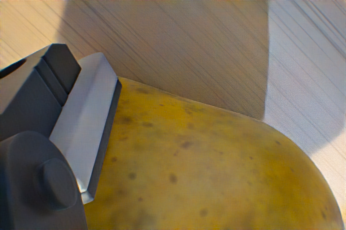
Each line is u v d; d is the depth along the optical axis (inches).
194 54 5.43
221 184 3.43
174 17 5.30
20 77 2.54
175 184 3.37
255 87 5.54
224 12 5.25
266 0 5.19
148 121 3.77
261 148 3.75
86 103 2.60
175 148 3.57
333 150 5.77
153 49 5.44
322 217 3.65
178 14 5.28
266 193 3.46
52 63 2.80
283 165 3.70
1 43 5.49
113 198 3.25
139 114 3.84
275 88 5.53
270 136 3.97
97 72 2.99
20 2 5.31
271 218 3.38
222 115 4.08
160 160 3.48
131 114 3.83
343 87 5.49
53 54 2.87
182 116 3.89
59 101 2.69
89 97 2.68
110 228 3.13
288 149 3.93
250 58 5.42
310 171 3.89
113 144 3.57
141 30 5.36
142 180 3.36
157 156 3.50
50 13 5.34
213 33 5.34
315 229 3.54
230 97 5.60
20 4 5.32
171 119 3.82
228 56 5.43
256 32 5.32
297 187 3.62
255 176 3.52
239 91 5.57
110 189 3.30
